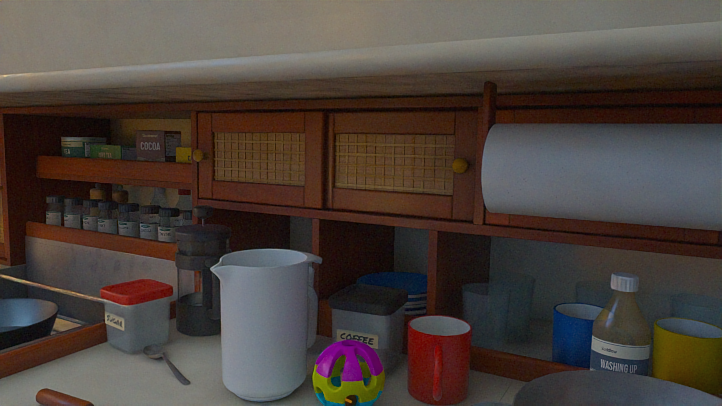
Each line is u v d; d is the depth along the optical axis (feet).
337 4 1.491
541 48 1.266
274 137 2.925
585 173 1.624
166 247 3.559
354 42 1.499
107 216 4.614
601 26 1.201
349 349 1.994
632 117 2.074
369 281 3.145
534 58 1.284
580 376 1.773
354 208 2.747
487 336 2.912
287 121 2.853
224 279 2.053
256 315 2.037
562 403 1.741
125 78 1.968
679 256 2.840
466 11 1.331
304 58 1.579
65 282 4.112
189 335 2.829
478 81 1.903
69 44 2.072
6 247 4.326
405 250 3.604
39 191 4.402
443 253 2.581
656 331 2.256
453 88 2.159
